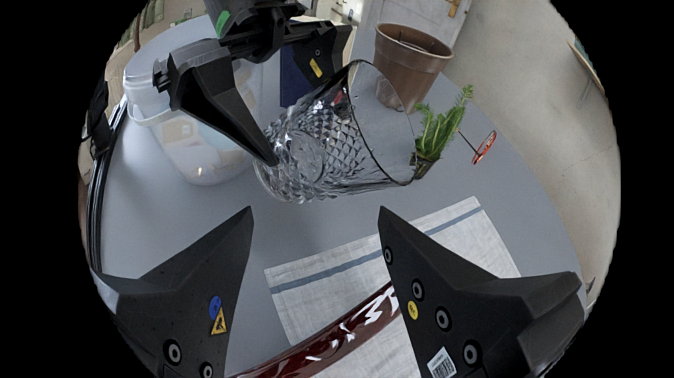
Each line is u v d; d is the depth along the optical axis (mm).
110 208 226
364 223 312
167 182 283
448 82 639
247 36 118
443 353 51
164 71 89
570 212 736
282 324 219
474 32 973
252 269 248
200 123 240
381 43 362
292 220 295
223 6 105
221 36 121
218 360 54
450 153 433
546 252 339
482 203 375
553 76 657
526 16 622
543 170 865
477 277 54
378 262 282
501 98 991
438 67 365
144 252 217
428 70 365
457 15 880
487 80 1032
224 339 62
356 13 1820
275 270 253
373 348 219
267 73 483
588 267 592
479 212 360
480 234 334
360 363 207
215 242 65
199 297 52
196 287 51
